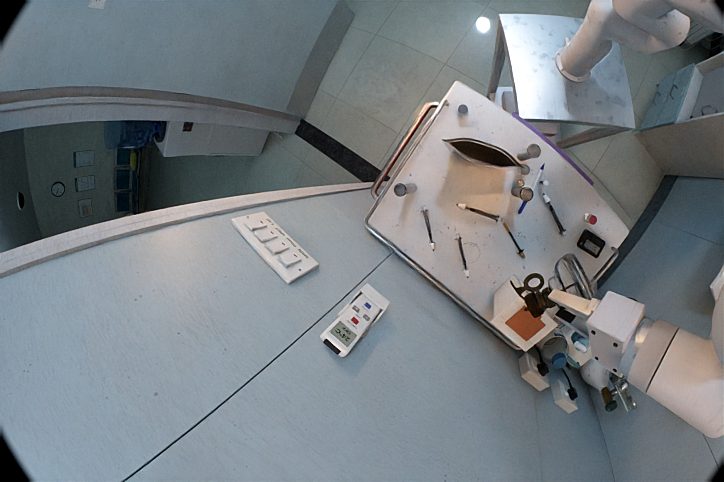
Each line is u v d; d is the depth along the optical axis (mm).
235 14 737
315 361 304
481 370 470
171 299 240
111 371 126
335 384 289
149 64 569
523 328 441
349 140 1660
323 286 439
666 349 86
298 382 264
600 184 1030
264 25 915
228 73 964
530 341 443
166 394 156
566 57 385
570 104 462
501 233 552
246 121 1349
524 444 319
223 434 162
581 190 436
